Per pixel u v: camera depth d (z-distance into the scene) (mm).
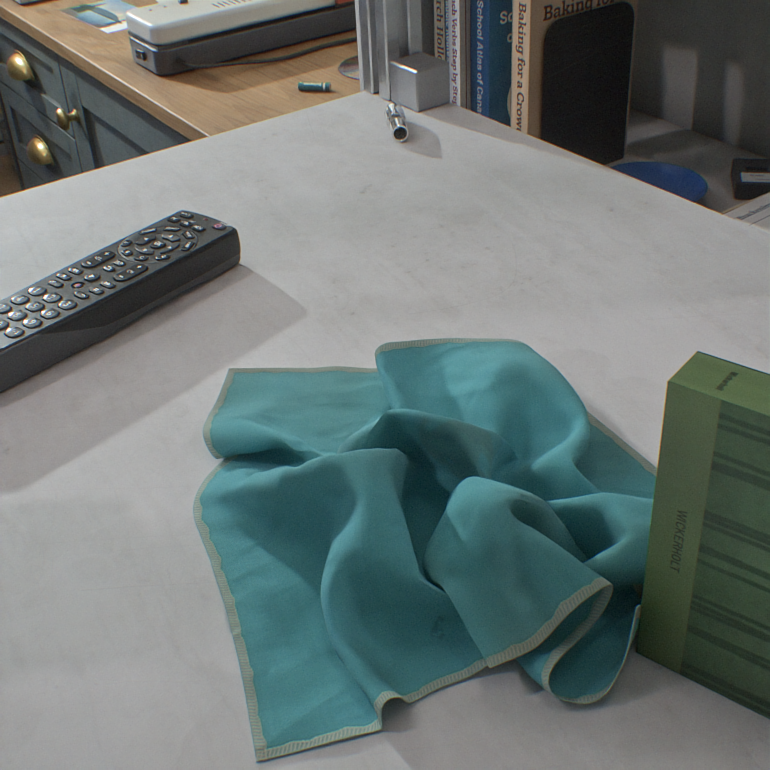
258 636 448
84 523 515
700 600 396
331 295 682
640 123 1275
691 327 628
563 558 416
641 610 418
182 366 623
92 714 421
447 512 461
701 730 400
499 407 528
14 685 435
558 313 649
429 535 492
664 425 369
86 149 1784
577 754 395
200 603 467
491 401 531
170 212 796
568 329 634
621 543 430
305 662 435
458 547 444
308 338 641
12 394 609
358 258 721
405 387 556
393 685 421
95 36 1689
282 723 412
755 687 399
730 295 655
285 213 784
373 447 502
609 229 735
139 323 666
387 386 554
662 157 1191
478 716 411
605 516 447
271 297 684
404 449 517
